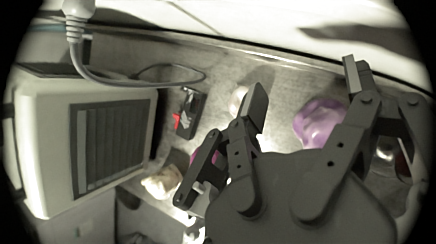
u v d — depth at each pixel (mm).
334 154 70
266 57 293
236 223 83
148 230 1875
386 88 233
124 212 1977
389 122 76
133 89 356
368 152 79
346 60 104
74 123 260
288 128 349
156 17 277
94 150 302
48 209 255
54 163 249
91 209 1592
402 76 212
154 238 1864
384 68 212
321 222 63
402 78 221
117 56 481
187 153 449
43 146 228
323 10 89
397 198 293
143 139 410
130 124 364
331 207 65
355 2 70
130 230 2003
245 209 75
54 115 231
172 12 230
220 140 132
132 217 1937
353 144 68
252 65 353
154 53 433
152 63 440
